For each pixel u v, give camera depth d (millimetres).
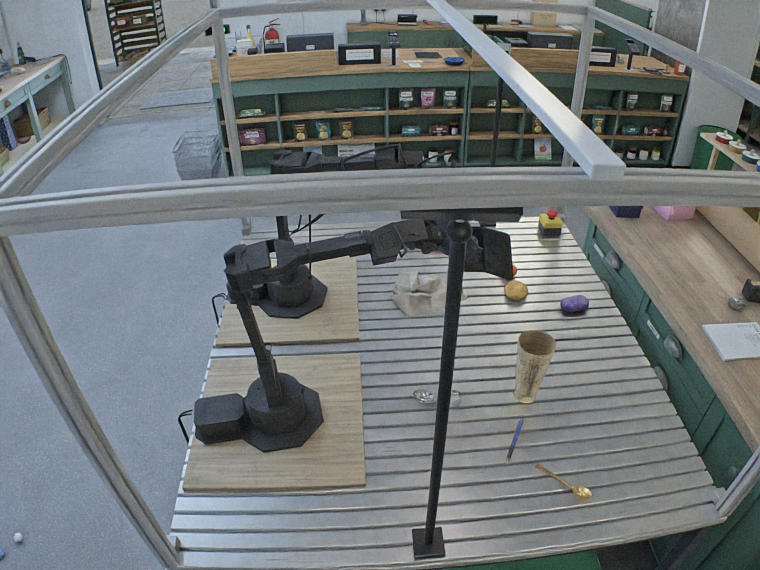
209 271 3292
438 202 500
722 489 1022
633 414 1239
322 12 5200
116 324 2891
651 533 997
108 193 488
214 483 1090
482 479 1113
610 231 1924
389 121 4136
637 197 509
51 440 2231
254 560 966
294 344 1464
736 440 1296
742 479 937
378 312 1559
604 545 997
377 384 1337
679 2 3911
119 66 8049
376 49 3779
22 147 4675
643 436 1185
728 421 1324
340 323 1503
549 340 1220
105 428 2305
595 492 1074
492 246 1237
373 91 3976
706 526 1013
